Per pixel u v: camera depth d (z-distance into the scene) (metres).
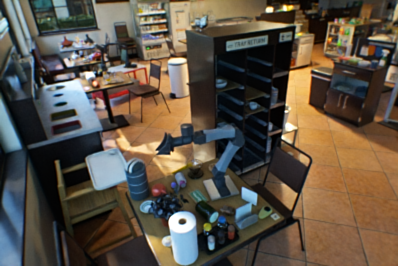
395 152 3.299
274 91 2.729
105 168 2.031
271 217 1.538
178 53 6.473
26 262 1.238
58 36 7.021
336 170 3.034
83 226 2.462
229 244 1.389
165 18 7.970
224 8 9.092
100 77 4.107
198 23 2.329
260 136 2.938
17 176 1.593
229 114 2.814
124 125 4.186
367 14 7.423
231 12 9.287
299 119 4.177
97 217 2.554
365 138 3.611
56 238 1.273
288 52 2.591
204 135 1.505
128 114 4.595
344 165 3.109
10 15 4.301
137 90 4.255
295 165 1.881
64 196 1.761
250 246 2.206
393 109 4.364
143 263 1.588
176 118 4.381
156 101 5.064
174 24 7.726
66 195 1.795
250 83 2.891
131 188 1.659
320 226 2.356
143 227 1.511
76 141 2.144
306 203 2.604
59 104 2.713
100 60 5.087
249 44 2.268
